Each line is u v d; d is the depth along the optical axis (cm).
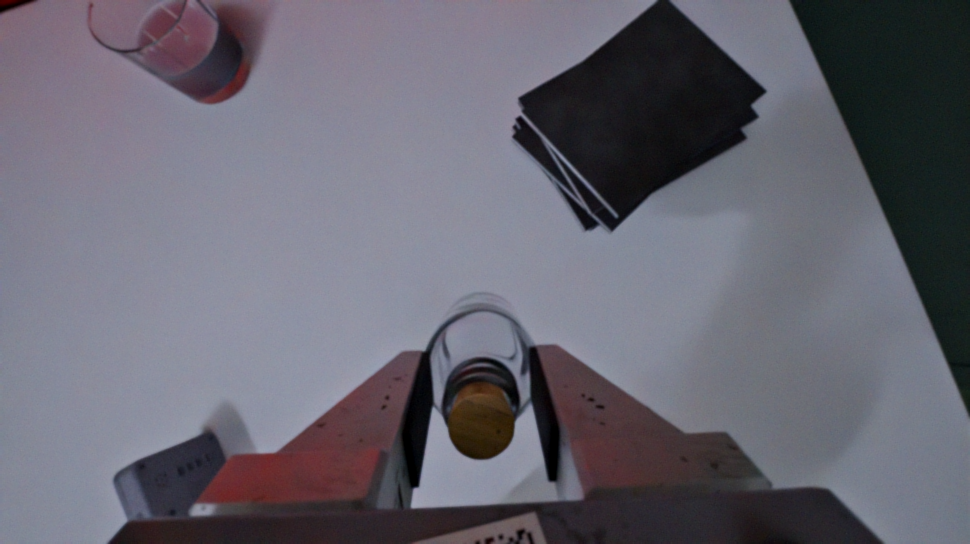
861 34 74.9
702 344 40.5
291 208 45.8
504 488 40.0
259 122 47.6
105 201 47.8
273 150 47.0
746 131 43.1
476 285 43.0
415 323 42.9
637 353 40.8
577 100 40.2
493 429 7.5
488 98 45.8
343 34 48.4
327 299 44.0
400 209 44.8
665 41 40.4
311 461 5.8
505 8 47.3
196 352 44.3
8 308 46.8
